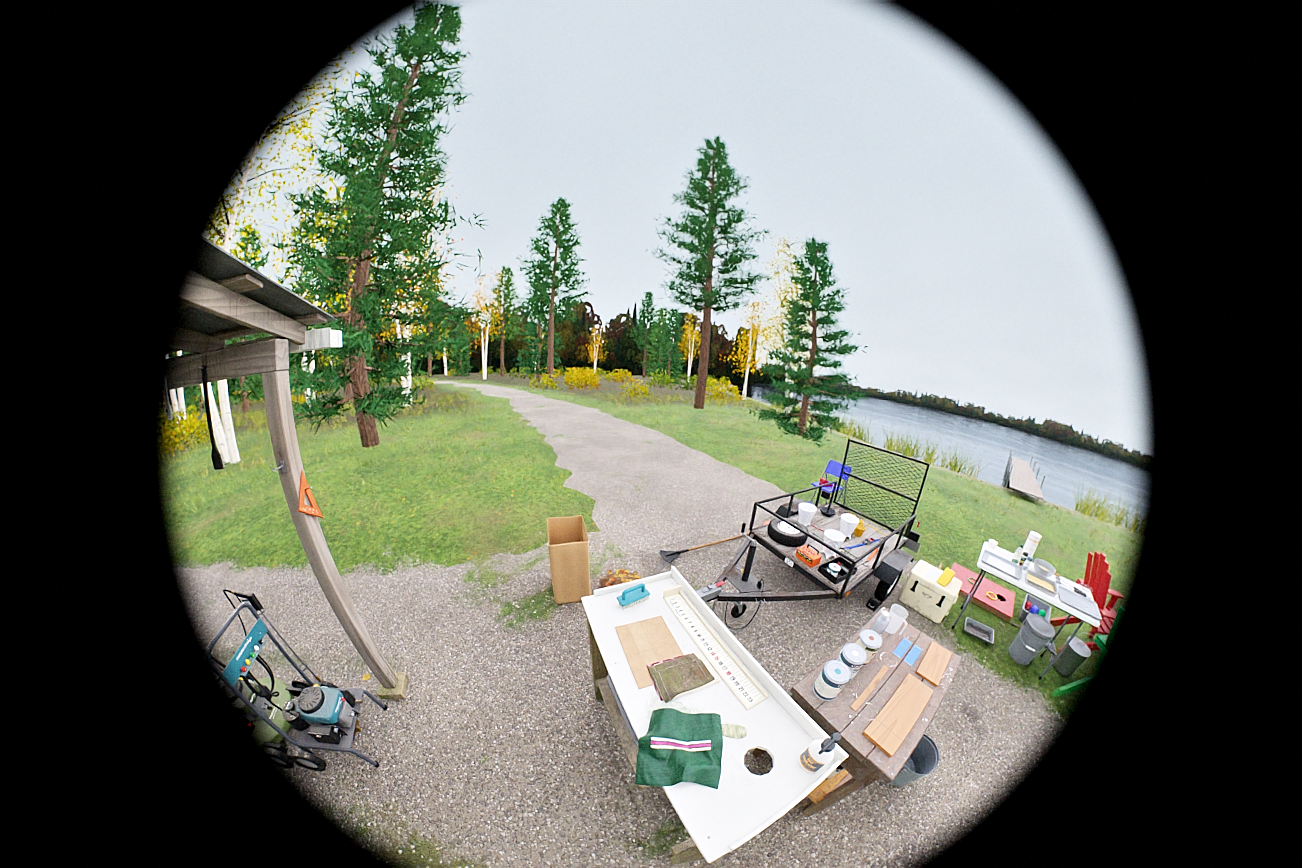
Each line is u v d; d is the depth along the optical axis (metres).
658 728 0.628
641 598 1.195
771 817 0.360
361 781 0.481
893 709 0.635
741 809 0.404
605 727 1.228
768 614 2.163
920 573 1.996
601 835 0.639
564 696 1.391
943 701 1.039
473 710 1.153
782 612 2.175
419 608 1.778
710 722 0.667
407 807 0.487
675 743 0.604
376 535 2.474
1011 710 0.698
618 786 0.897
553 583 2.092
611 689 1.166
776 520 2.717
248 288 0.337
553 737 1.119
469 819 0.562
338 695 0.668
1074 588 0.806
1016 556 1.318
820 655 1.699
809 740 0.576
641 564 2.796
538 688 1.412
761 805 0.408
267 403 0.578
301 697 0.522
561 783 0.871
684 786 0.481
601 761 1.025
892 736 0.536
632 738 1.016
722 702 0.748
